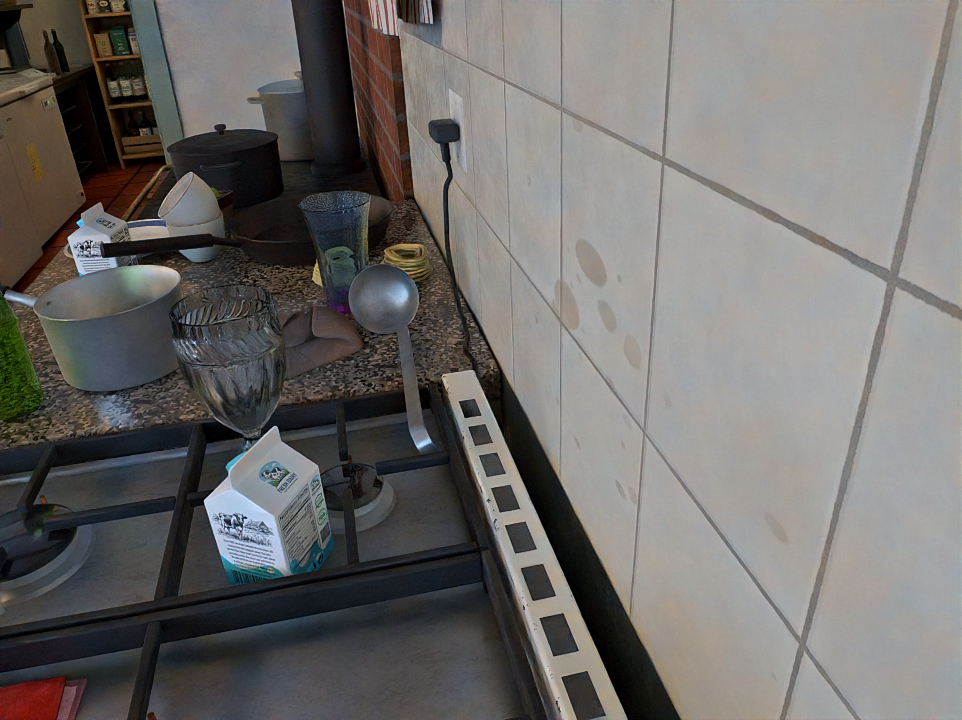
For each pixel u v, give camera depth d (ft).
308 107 6.037
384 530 1.959
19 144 12.747
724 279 0.953
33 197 13.069
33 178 13.179
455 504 2.042
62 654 1.546
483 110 2.223
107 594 1.788
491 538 1.821
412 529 1.958
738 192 0.888
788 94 0.761
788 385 0.844
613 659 1.712
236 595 1.625
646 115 1.109
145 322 2.475
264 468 1.696
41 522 1.925
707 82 0.919
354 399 2.344
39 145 13.659
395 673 1.553
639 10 1.076
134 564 1.880
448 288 3.211
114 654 1.623
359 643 1.628
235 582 1.791
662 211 1.106
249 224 3.926
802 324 0.800
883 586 0.725
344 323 2.750
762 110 0.812
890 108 0.624
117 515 1.903
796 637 0.902
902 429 0.669
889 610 0.721
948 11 0.548
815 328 0.778
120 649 1.575
